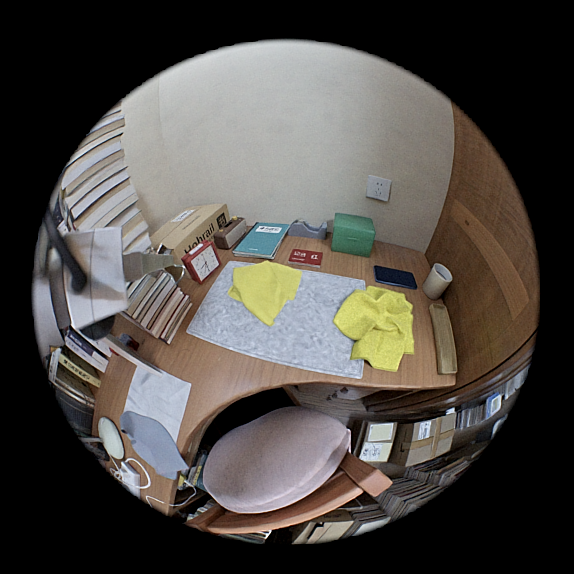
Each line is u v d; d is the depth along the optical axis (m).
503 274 0.138
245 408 0.536
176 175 0.594
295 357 0.357
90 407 0.167
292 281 0.496
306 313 0.428
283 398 0.560
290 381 0.328
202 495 0.215
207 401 0.297
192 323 0.424
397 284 0.463
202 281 0.517
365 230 0.489
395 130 0.282
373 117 0.276
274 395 0.569
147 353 0.364
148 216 0.562
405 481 0.302
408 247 0.605
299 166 0.503
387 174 0.424
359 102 0.244
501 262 0.143
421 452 0.334
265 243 0.592
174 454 0.188
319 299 0.453
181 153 0.497
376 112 0.254
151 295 0.320
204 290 0.506
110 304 0.058
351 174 0.474
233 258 0.596
